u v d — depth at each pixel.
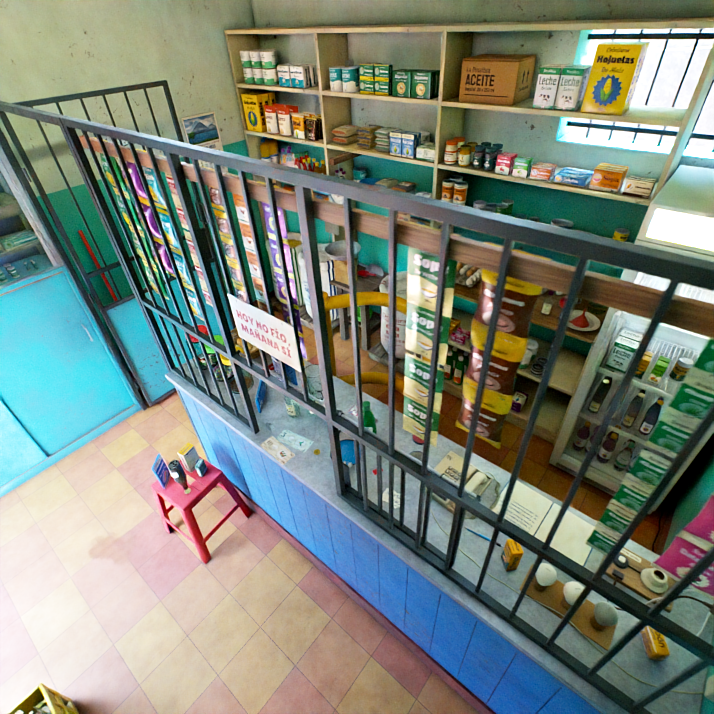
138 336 2.972
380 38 2.598
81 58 2.453
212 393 2.063
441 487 1.112
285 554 2.356
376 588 1.865
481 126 2.479
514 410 2.932
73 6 2.342
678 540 0.792
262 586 2.230
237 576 2.275
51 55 2.348
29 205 2.265
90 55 2.479
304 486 1.750
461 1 2.224
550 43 2.070
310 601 2.164
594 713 1.197
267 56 2.908
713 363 0.600
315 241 0.954
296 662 1.963
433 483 1.122
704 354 0.604
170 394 3.395
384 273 3.562
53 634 2.096
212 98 3.118
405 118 2.760
